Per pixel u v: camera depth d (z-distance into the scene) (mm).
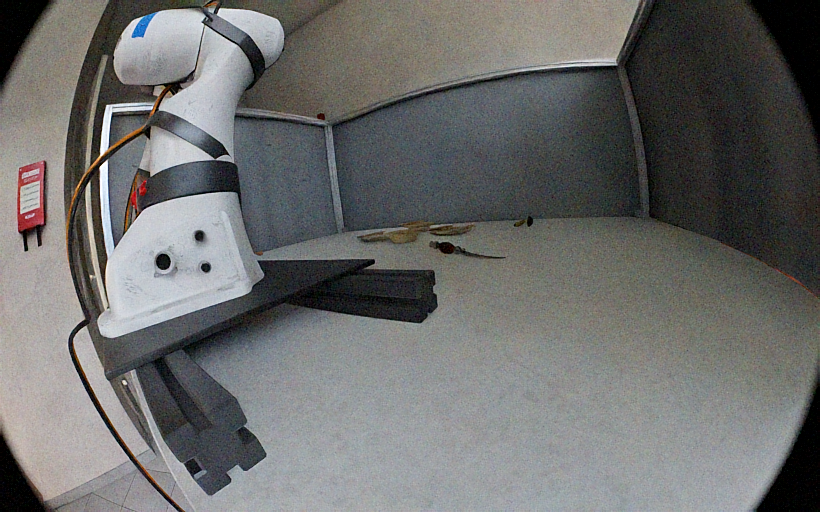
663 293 191
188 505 529
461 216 1144
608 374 121
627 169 757
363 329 245
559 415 105
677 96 343
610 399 102
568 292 254
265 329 262
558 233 614
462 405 131
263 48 251
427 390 149
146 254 173
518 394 130
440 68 1750
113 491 358
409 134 1169
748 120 115
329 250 813
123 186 541
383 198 1327
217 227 230
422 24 1690
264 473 89
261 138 1033
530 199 994
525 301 254
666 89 390
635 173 742
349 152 1350
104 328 130
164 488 559
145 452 674
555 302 237
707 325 115
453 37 1623
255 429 119
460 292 309
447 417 124
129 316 156
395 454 103
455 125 1058
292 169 1198
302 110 2460
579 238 520
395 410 134
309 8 1927
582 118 801
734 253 214
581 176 865
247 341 235
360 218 1410
